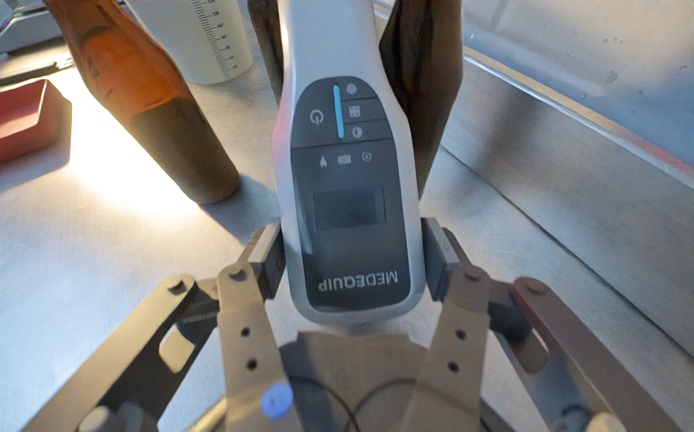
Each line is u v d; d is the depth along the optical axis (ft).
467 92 0.750
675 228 0.475
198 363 0.581
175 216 0.820
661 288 0.541
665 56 0.526
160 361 0.220
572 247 0.690
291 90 0.336
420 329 0.609
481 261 0.701
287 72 0.340
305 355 0.200
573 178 0.605
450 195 0.833
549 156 0.632
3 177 0.958
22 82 1.413
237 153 0.979
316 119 0.338
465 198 0.824
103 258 0.742
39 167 0.981
